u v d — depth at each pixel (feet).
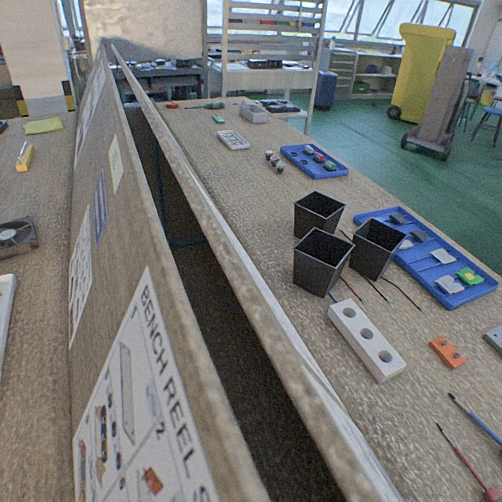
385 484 0.699
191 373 0.569
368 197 3.167
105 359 1.014
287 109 9.602
